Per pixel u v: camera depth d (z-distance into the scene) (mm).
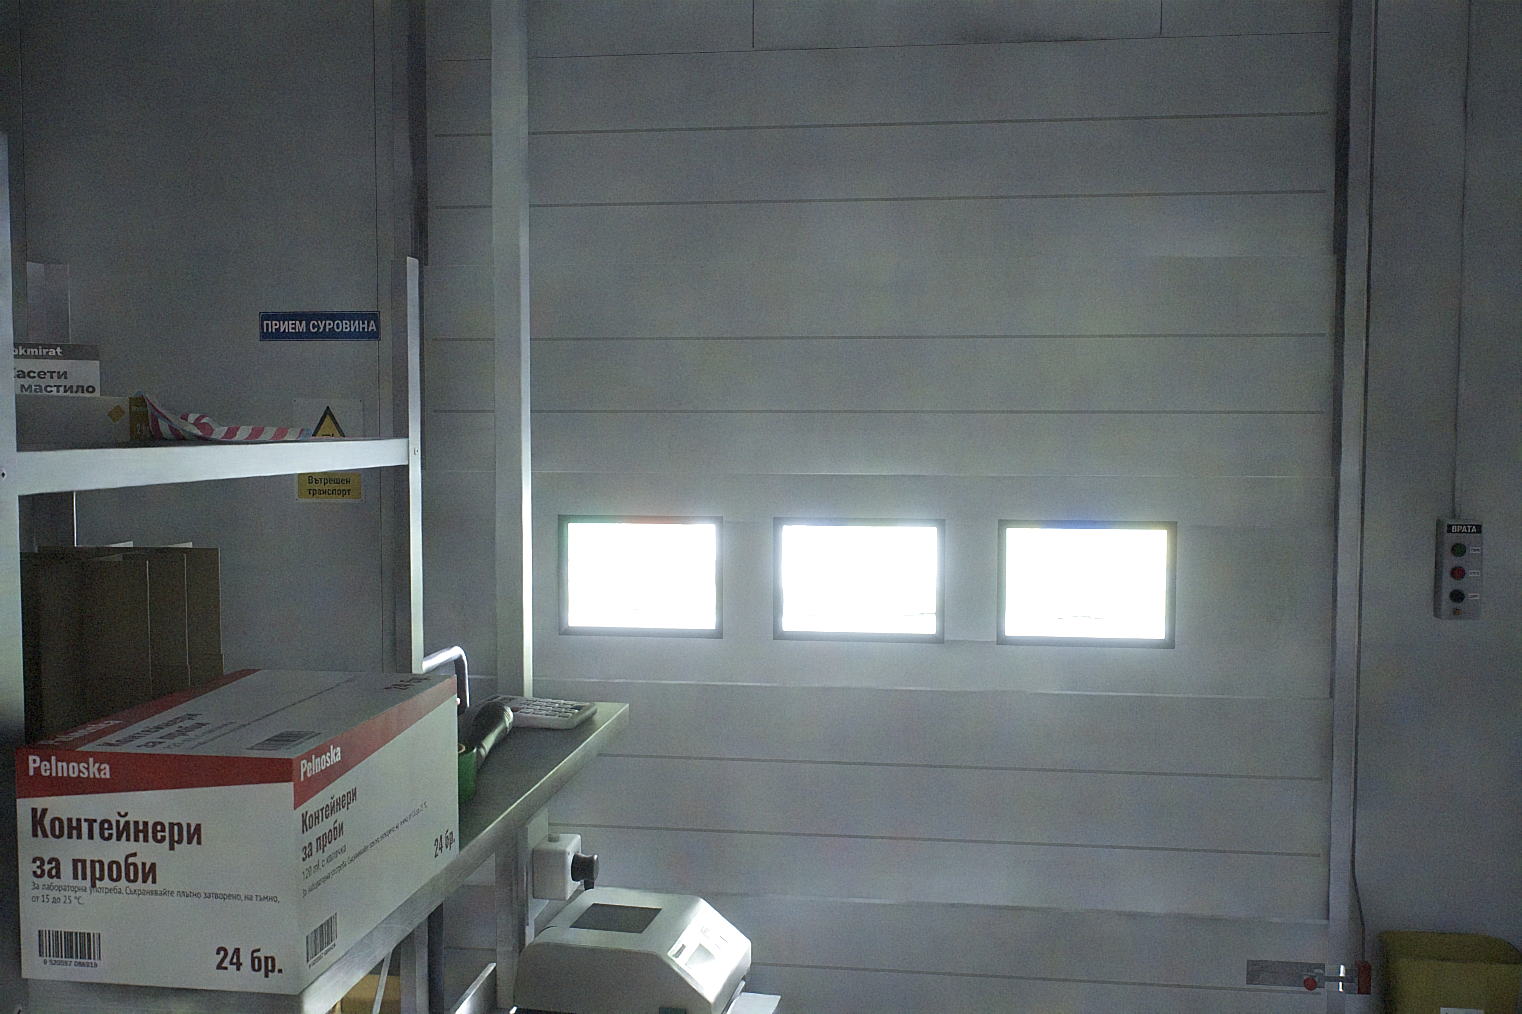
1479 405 3278
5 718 955
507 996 1868
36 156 3710
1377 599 3333
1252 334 3260
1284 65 3248
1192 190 3291
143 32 3652
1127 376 3302
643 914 1836
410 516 1673
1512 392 3267
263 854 908
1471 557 3243
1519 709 3306
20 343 1477
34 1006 942
